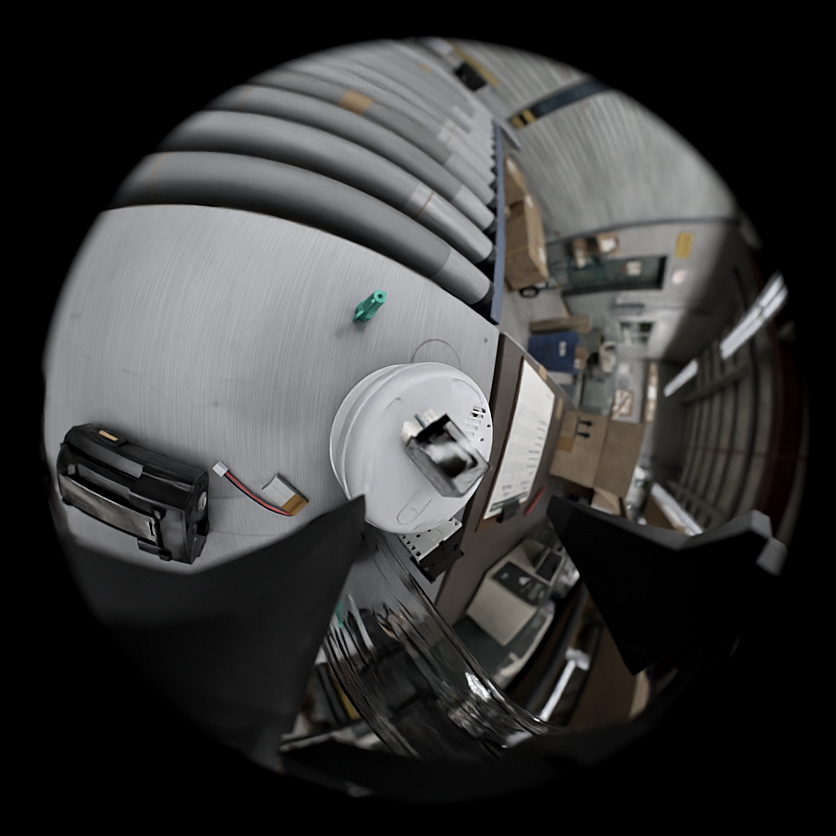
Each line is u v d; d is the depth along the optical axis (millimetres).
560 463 505
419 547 156
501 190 191
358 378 131
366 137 62
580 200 844
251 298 74
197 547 54
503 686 2507
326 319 108
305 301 96
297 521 119
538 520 634
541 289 1662
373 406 94
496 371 243
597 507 4437
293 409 108
